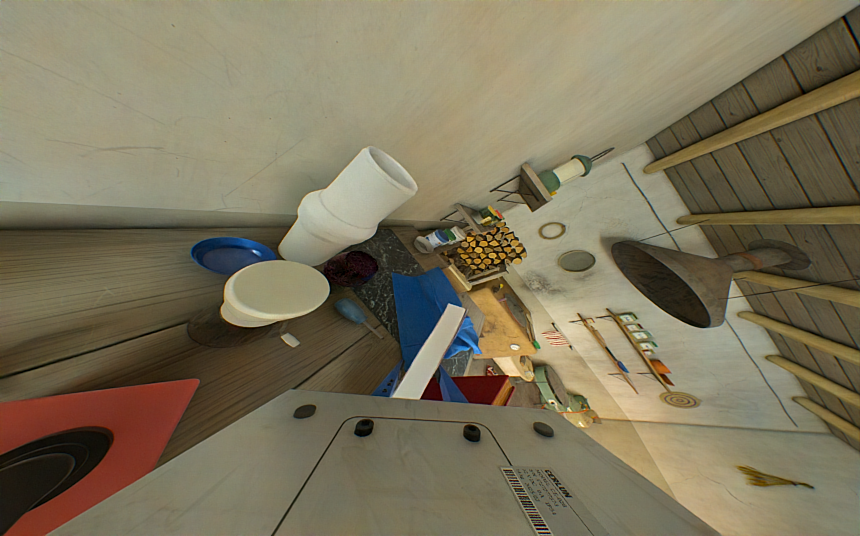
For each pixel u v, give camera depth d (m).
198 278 0.251
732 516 1.669
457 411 0.068
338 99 0.193
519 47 0.225
